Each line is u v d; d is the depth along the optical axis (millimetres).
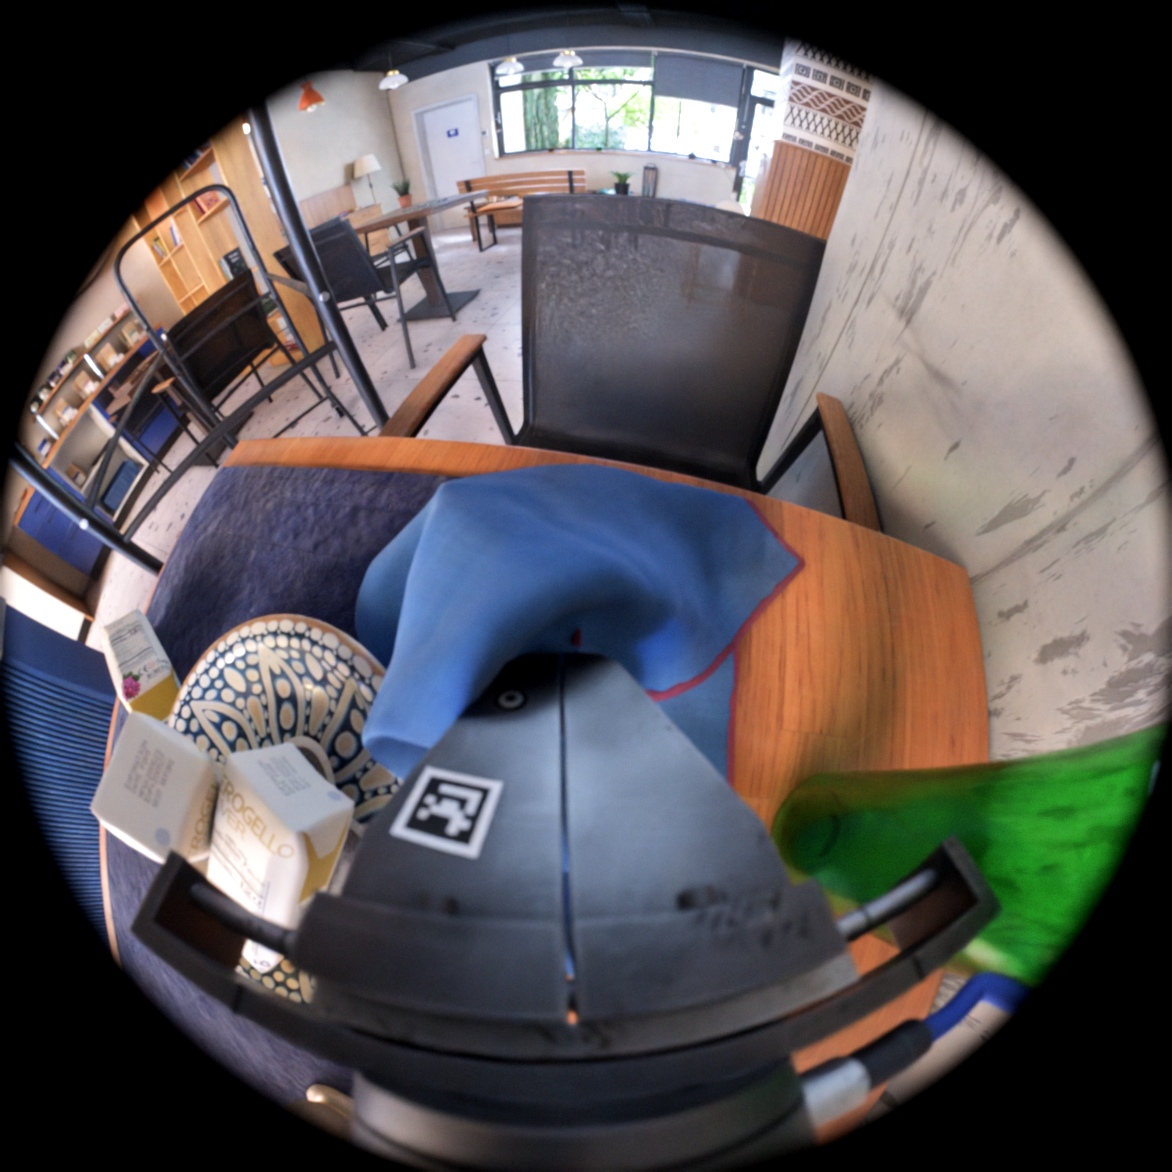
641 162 2220
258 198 628
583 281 445
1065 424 81
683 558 166
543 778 61
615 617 113
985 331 133
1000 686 141
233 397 1635
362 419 1333
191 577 174
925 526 248
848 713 148
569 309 487
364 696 122
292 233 197
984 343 139
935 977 71
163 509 1217
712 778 61
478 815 52
